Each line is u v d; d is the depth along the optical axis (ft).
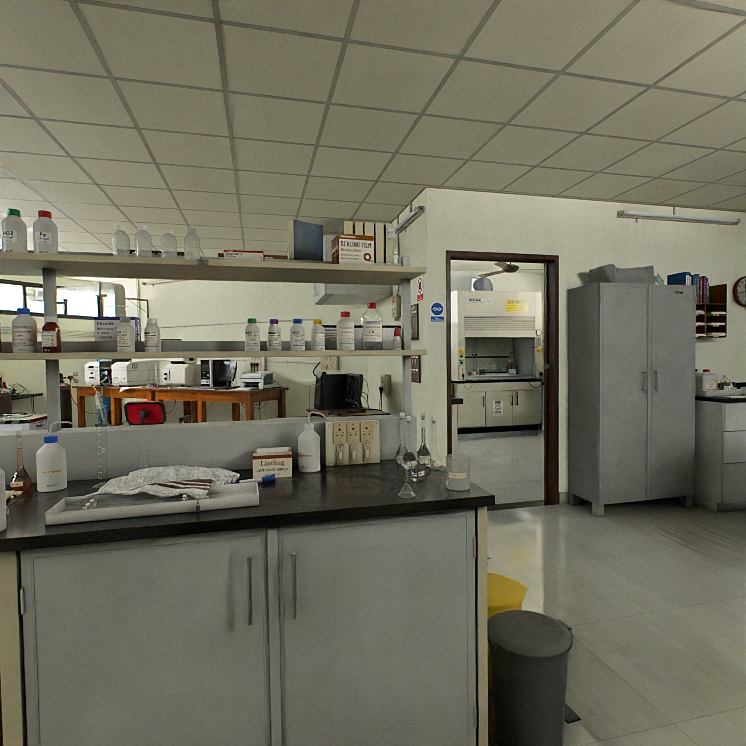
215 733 4.032
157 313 24.502
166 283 24.121
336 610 4.254
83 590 3.757
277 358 21.066
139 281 25.048
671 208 13.941
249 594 3.925
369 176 11.338
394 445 6.075
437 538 4.468
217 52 6.687
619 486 12.244
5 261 4.832
